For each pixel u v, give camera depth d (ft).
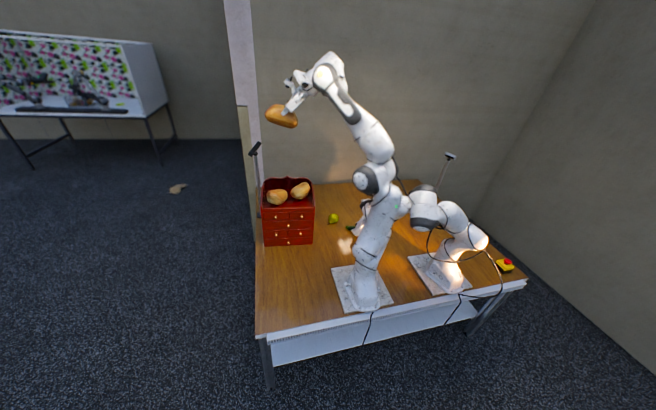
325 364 5.199
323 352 4.709
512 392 5.073
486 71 6.500
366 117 2.685
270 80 5.297
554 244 7.392
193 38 12.306
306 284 4.020
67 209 8.625
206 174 11.628
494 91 6.936
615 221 6.052
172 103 13.744
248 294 6.439
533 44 6.388
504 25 5.898
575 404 4.994
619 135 5.881
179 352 5.140
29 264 6.605
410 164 7.742
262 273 4.127
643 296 5.678
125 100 11.997
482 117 7.373
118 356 4.978
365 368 5.204
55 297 5.899
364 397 4.770
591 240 6.531
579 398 5.092
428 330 6.049
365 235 3.169
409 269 4.503
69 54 10.928
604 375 5.525
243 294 6.426
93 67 11.394
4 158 11.185
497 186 9.094
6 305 5.635
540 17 6.009
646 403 5.126
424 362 5.412
